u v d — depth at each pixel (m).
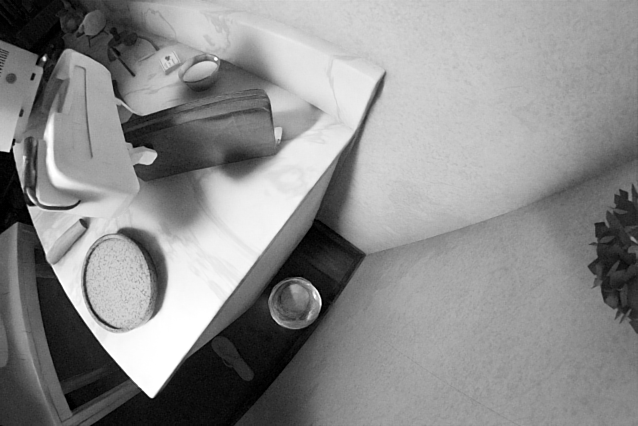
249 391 0.889
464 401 0.143
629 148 0.065
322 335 0.733
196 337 0.242
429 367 0.226
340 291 0.916
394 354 0.316
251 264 0.268
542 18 0.071
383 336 0.387
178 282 0.258
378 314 0.475
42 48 0.430
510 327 0.154
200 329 0.245
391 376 0.279
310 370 0.581
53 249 0.231
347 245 0.992
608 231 0.063
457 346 0.209
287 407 0.498
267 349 0.948
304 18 0.225
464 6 0.112
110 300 0.228
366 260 0.899
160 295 0.252
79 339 0.869
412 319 0.341
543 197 0.192
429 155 0.297
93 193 0.116
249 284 0.435
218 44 0.313
